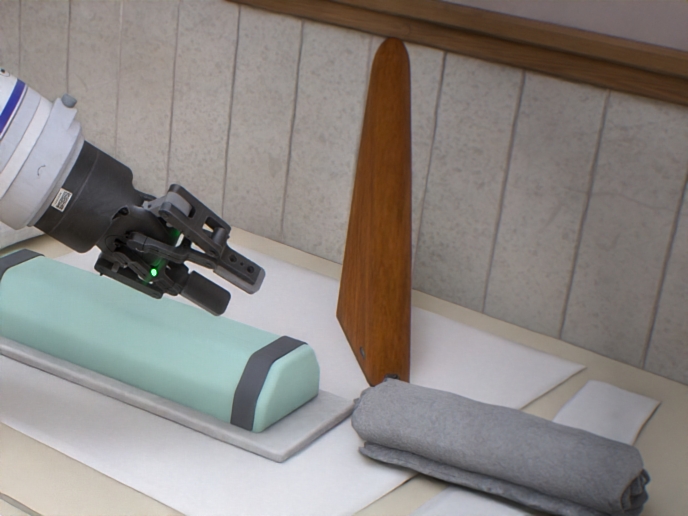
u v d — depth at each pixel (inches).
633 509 45.22
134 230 43.02
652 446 50.67
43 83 78.96
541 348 57.66
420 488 47.39
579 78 57.29
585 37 56.29
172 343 50.80
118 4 73.48
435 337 57.96
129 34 73.57
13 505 46.07
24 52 79.26
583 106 57.94
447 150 62.83
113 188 42.19
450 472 46.82
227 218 72.69
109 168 42.41
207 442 49.36
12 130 40.93
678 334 58.03
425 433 46.64
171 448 48.87
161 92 73.24
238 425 49.34
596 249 59.39
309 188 68.59
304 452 49.03
